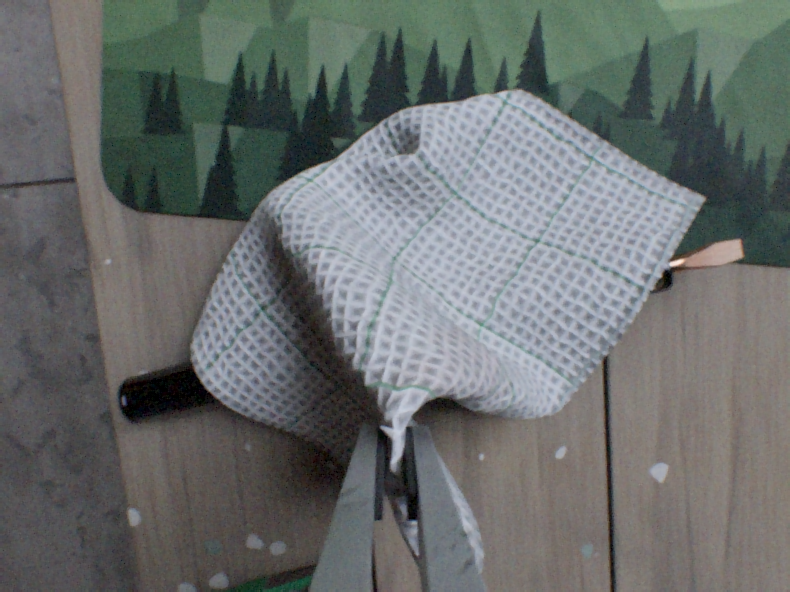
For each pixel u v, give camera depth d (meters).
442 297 0.226
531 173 0.245
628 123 0.244
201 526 0.272
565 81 0.242
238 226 0.253
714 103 0.243
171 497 0.270
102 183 0.251
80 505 1.123
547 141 0.242
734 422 0.264
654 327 0.258
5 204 1.044
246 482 0.269
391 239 0.233
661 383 0.261
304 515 0.271
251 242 0.226
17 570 1.143
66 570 1.142
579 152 0.243
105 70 0.242
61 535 1.132
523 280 0.227
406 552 0.273
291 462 0.268
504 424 0.265
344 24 0.239
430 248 0.239
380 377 0.138
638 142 0.245
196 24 0.240
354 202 0.229
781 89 0.242
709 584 0.275
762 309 0.257
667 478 0.268
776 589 0.275
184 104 0.244
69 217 1.047
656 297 0.256
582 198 0.241
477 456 0.267
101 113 0.247
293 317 0.227
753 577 0.274
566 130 0.242
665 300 0.256
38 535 1.132
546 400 0.222
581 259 0.225
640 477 0.268
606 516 0.271
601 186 0.242
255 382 0.232
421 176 0.224
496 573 0.275
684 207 0.233
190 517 0.272
